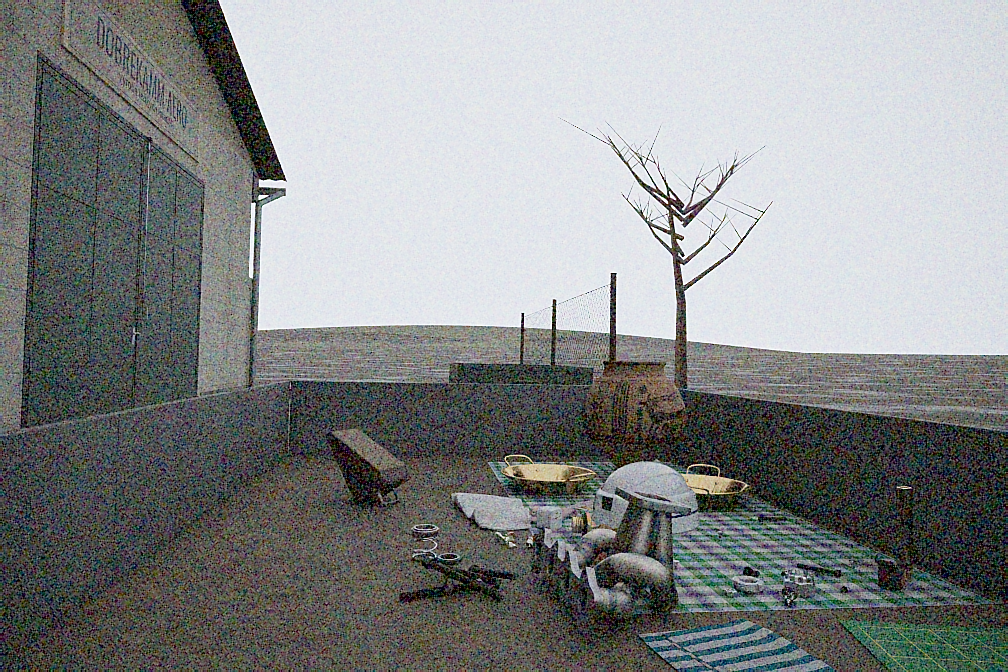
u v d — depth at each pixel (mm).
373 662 835
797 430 1720
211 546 1317
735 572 1220
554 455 2642
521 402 2632
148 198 5836
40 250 4216
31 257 4114
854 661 866
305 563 1222
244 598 1043
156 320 6079
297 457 2462
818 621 998
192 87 6859
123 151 5333
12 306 3946
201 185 7188
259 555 1265
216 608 1000
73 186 4591
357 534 1427
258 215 9359
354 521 1537
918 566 1283
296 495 1805
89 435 1003
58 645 864
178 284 6601
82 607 993
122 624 934
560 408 2651
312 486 1931
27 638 856
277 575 1153
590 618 904
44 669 799
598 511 1523
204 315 7416
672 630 954
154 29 5878
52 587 912
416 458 2498
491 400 2618
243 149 8821
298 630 927
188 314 6904
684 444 2452
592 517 1558
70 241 4570
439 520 1563
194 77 6910
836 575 1201
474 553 1307
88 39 4706
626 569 982
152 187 5916
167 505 1322
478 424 2608
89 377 4878
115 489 1094
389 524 1517
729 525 1570
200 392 7333
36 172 4144
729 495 1710
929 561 1266
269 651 860
